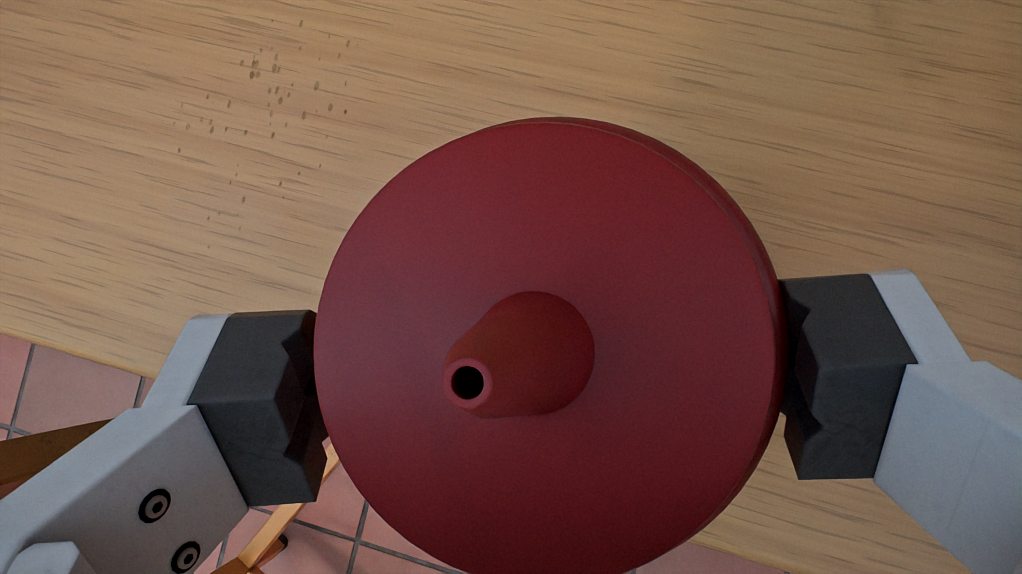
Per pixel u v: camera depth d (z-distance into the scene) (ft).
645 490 0.244
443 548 0.253
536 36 0.846
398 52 0.868
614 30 0.833
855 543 0.778
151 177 0.906
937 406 0.245
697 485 0.243
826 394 0.261
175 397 0.272
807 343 0.266
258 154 0.888
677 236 0.246
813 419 0.277
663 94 0.823
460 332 0.253
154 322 0.899
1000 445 0.229
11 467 1.214
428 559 3.771
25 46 0.937
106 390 4.055
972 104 0.778
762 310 0.243
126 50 0.917
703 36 0.819
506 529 0.250
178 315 0.895
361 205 0.867
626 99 0.829
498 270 0.252
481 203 0.255
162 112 0.907
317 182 0.876
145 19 0.915
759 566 3.546
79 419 4.071
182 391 0.274
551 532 0.248
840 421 0.269
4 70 0.940
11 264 0.929
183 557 0.278
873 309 0.273
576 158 0.252
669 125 0.821
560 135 0.253
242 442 0.281
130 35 0.917
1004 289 0.767
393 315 0.257
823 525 0.783
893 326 0.265
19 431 4.127
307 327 0.306
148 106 0.910
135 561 0.262
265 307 0.879
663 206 0.247
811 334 0.267
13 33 0.940
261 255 0.883
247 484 0.296
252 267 0.884
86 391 4.072
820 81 0.800
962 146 0.778
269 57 0.890
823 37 0.801
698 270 0.245
